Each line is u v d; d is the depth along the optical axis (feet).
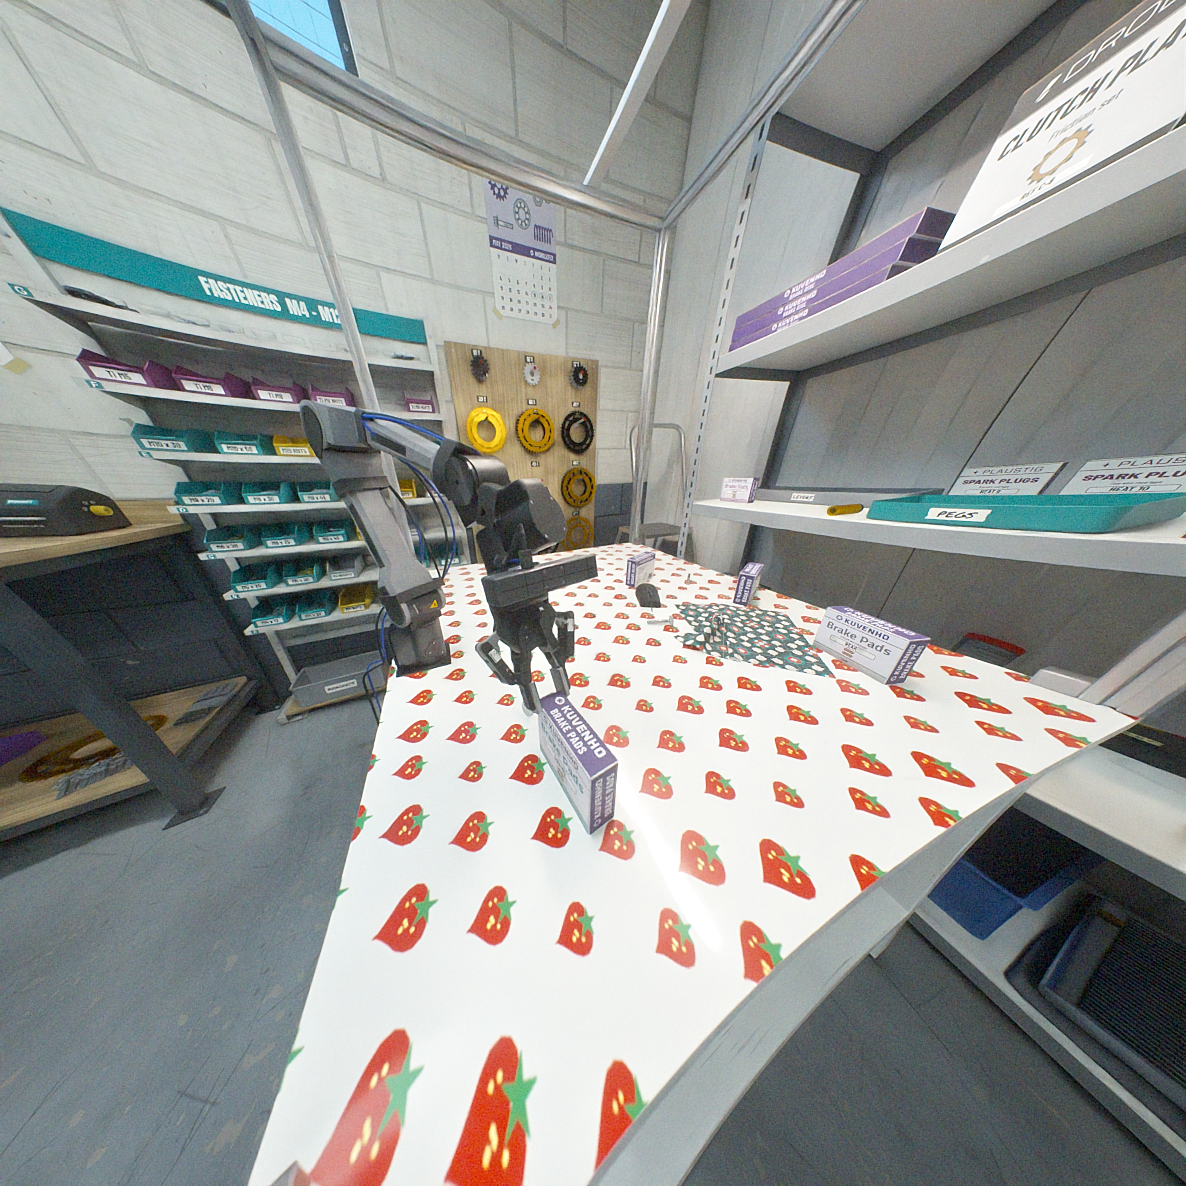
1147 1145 2.016
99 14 2.967
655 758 1.195
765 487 3.899
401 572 1.602
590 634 2.071
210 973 2.539
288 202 3.434
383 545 1.558
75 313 3.111
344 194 3.535
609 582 2.974
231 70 3.166
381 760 1.225
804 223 3.492
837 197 3.266
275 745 4.284
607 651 1.878
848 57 2.395
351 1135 0.613
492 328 4.388
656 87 4.286
